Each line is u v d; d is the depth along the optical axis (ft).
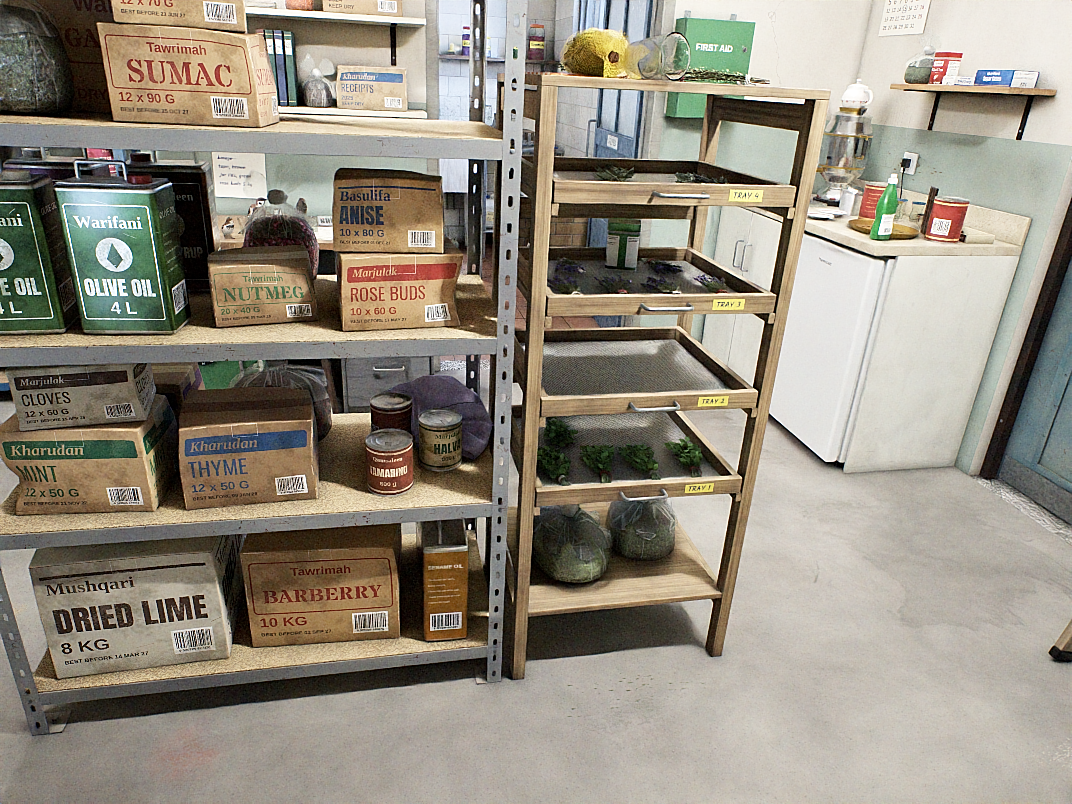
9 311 4.296
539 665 6.163
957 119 9.596
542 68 19.866
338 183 4.472
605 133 13.954
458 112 19.911
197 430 4.795
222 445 4.858
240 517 4.941
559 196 4.483
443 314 4.872
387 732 5.466
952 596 7.285
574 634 6.527
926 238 8.753
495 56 19.533
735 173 5.444
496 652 5.838
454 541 5.527
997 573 7.677
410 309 4.767
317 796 4.959
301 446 5.010
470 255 6.161
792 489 9.089
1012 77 8.206
